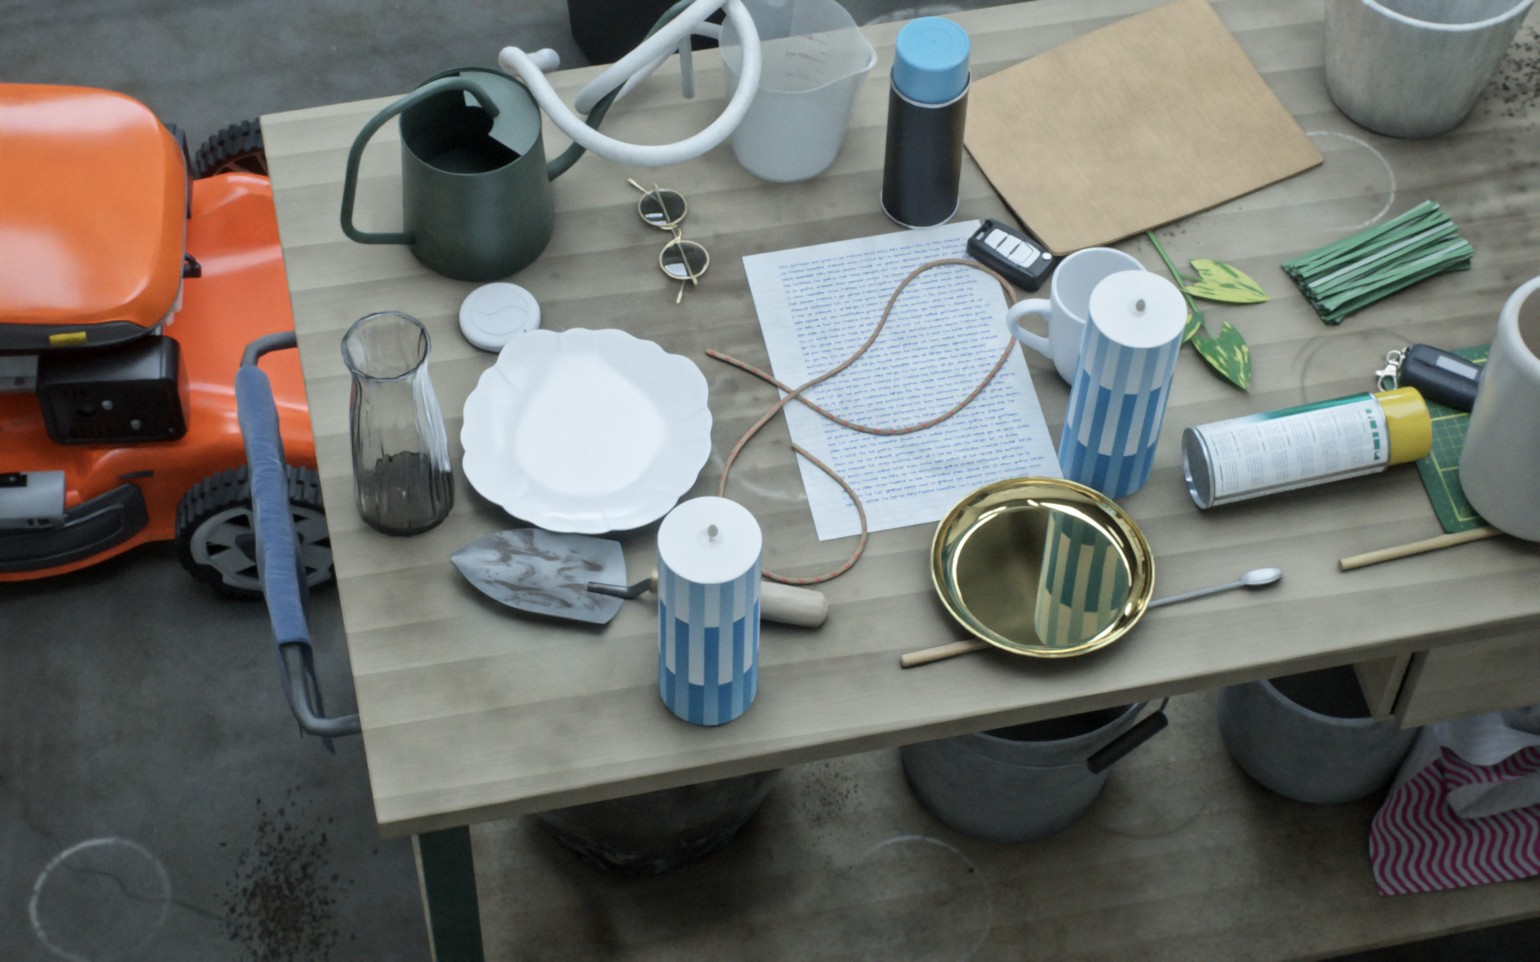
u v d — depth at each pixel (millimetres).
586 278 2672
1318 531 2544
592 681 2446
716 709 2406
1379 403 2535
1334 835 3123
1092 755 2899
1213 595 2506
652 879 3076
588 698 2437
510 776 2396
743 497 2548
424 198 2602
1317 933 3061
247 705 3460
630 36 3796
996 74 2809
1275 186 2751
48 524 3394
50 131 3371
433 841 2475
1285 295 2682
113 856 3351
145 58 3996
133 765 3414
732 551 2275
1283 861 3105
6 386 3458
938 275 2683
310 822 3380
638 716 2429
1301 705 3192
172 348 3345
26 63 3985
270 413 2725
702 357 2628
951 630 2481
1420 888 3090
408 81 3985
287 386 3520
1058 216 2710
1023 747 2881
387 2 4061
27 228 3289
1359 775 3094
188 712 3453
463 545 2515
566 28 4044
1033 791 2991
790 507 2544
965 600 2488
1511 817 3135
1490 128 2795
